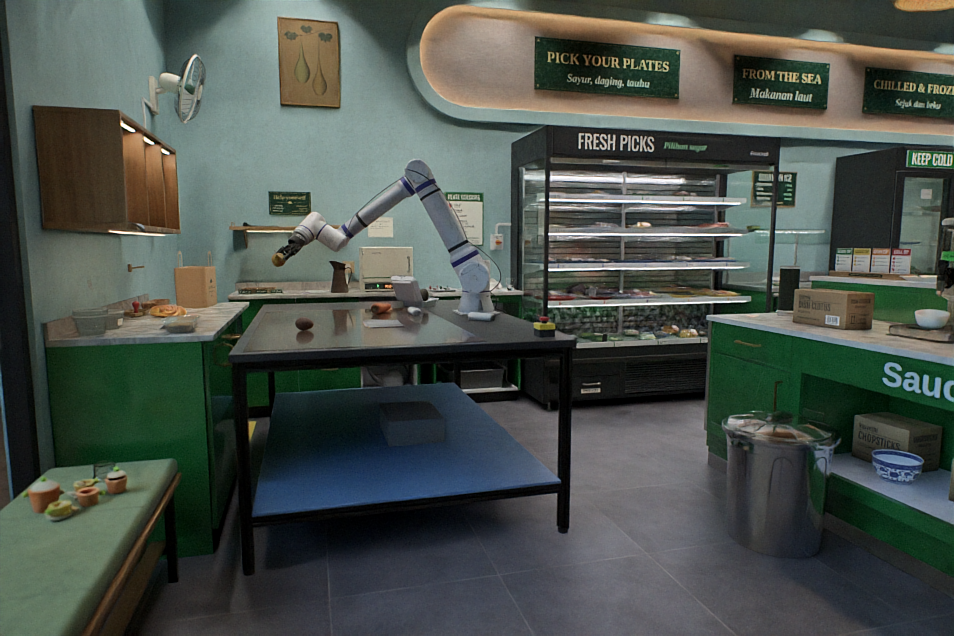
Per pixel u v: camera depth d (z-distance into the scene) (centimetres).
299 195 450.2
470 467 264.9
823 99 552.7
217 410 245.1
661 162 439.3
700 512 273.7
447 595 208.7
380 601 205.2
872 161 527.7
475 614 197.9
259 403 419.6
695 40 516.6
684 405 457.6
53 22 231.4
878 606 202.2
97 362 218.4
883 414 272.3
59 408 217.0
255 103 436.0
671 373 462.8
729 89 530.3
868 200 532.7
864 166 535.4
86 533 159.7
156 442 226.6
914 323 254.6
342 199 459.1
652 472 322.1
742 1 523.8
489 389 462.6
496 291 456.3
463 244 313.3
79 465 220.9
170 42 417.8
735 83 528.1
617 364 446.5
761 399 289.5
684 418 423.0
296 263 456.2
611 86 499.6
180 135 426.2
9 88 197.3
